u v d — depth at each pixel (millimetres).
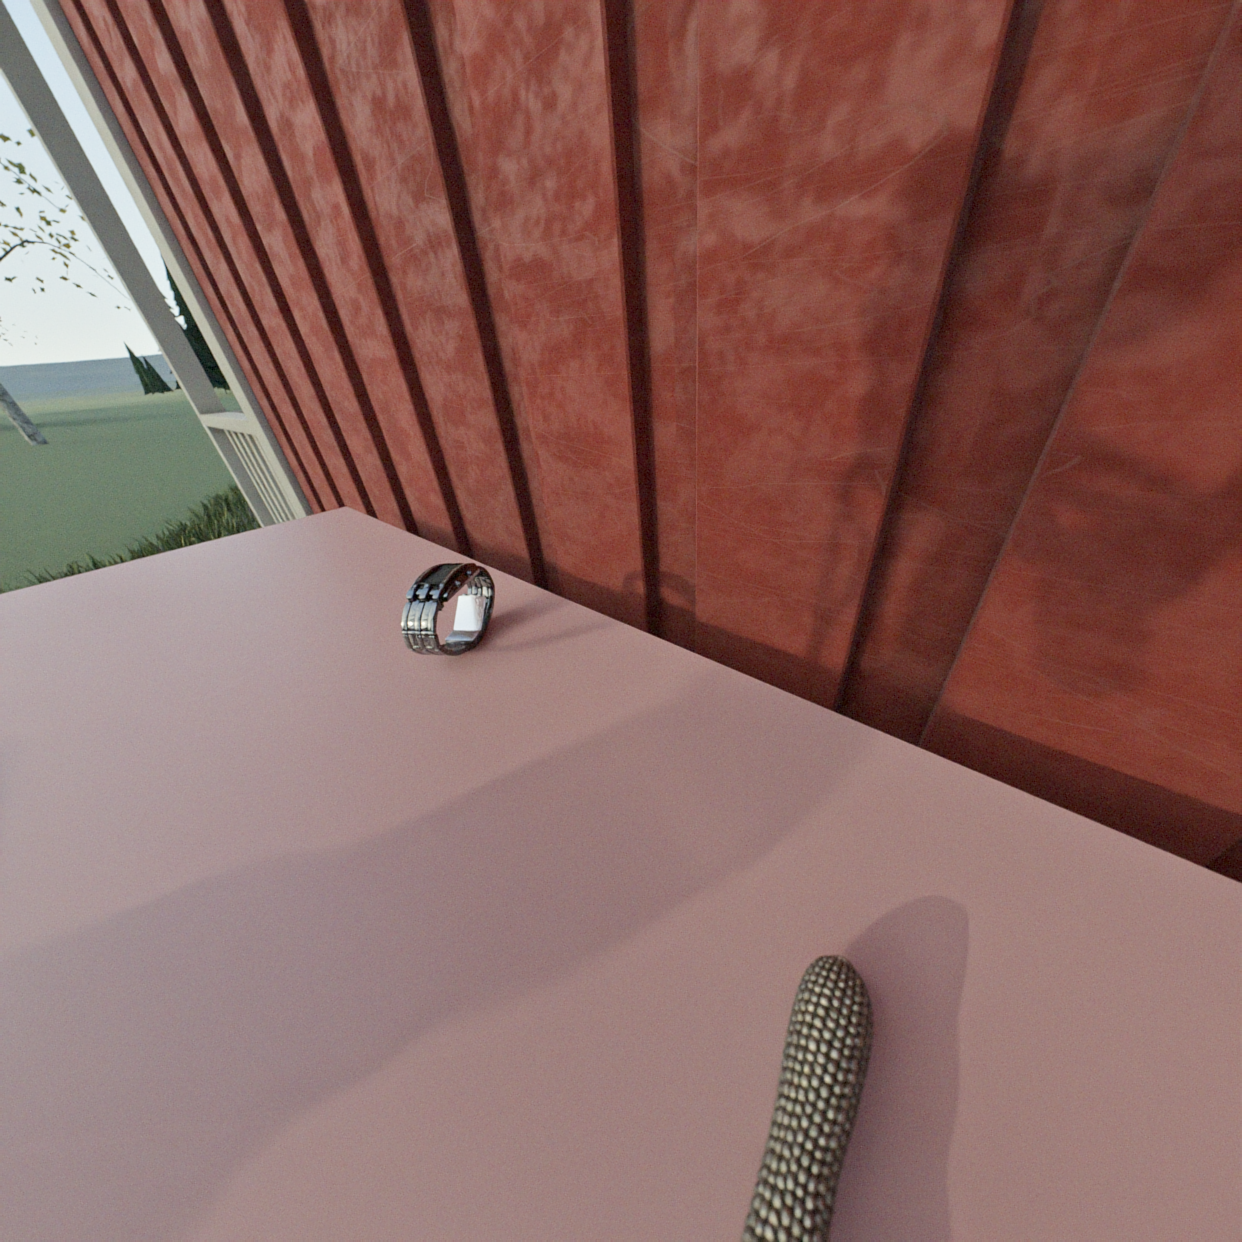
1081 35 154
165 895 184
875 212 195
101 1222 112
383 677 308
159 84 620
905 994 140
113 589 487
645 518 389
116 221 1491
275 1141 122
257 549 574
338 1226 109
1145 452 176
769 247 228
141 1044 142
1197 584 183
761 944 154
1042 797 264
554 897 172
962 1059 126
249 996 151
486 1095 127
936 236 186
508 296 389
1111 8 148
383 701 285
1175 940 147
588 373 346
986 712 263
